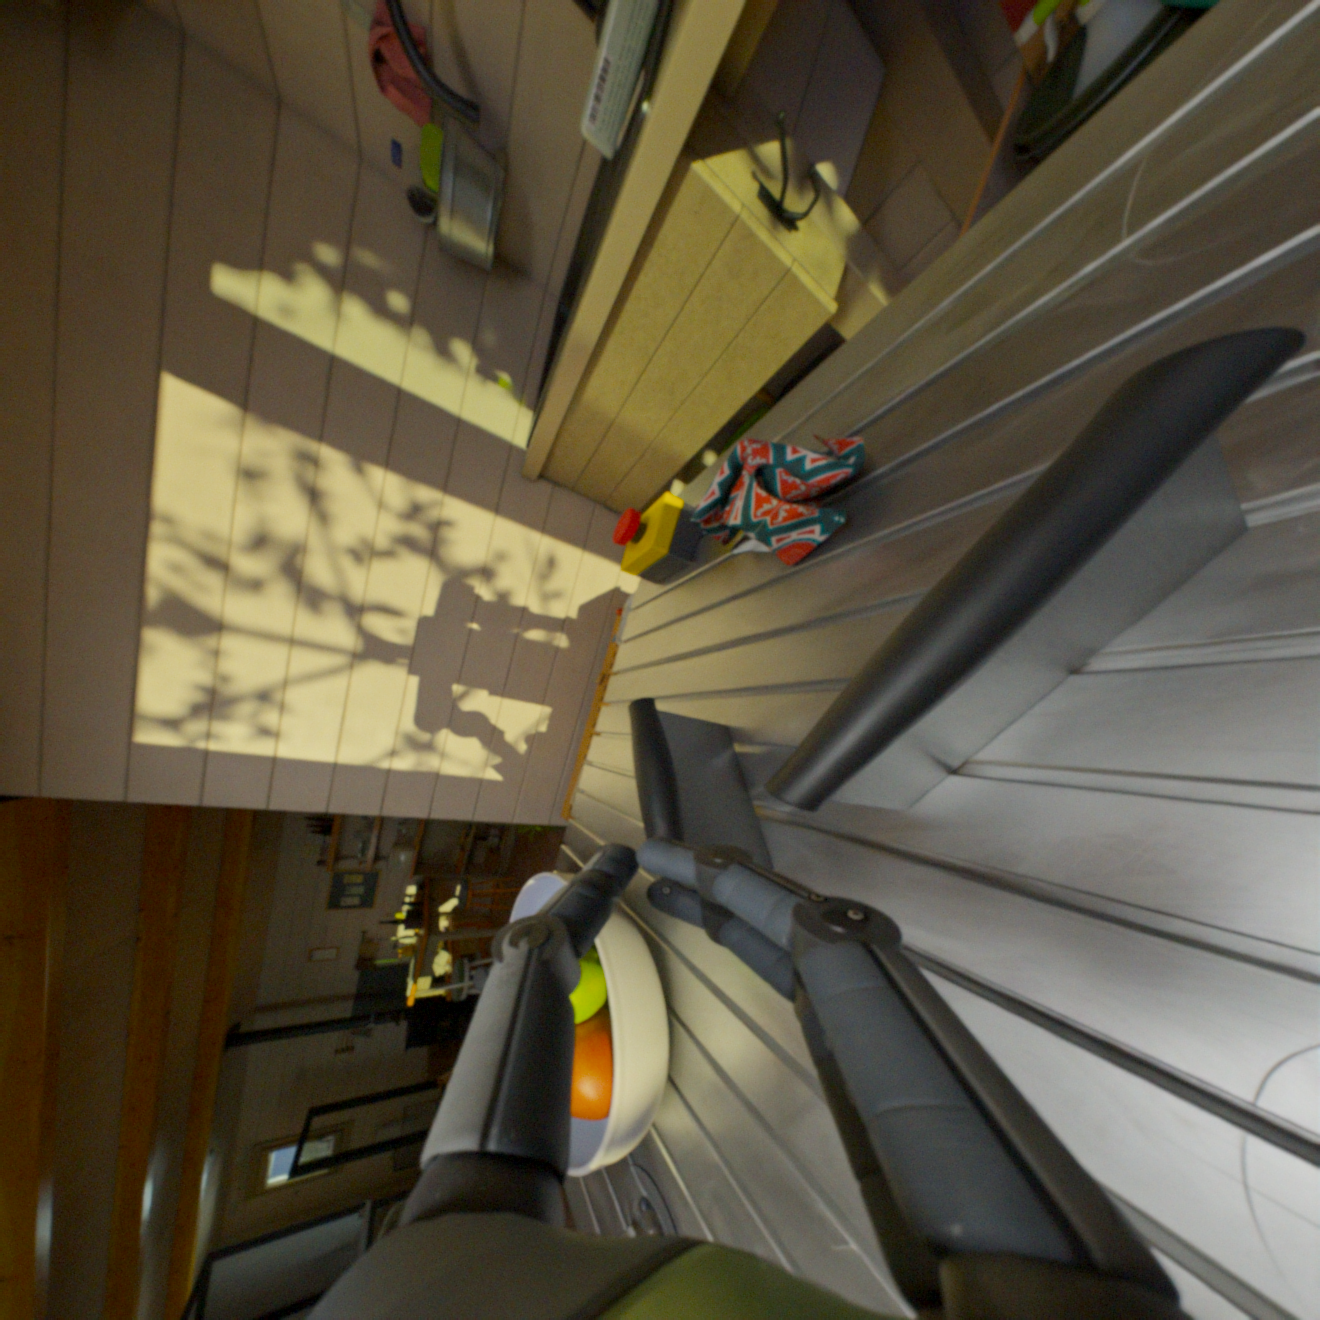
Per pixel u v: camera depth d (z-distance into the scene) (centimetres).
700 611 36.5
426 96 65.6
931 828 16.7
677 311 60.6
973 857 15.3
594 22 53.2
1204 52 13.9
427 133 66.6
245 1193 373.4
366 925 350.7
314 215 76.1
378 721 104.9
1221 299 13.0
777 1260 19.0
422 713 108.7
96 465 73.9
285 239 75.5
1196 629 11.7
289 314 78.4
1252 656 11.4
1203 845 11.0
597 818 46.8
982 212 57.2
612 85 50.4
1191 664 12.3
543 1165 5.1
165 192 68.7
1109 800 12.6
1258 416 11.5
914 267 79.6
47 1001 136.8
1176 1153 10.5
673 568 40.0
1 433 68.7
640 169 45.1
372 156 76.1
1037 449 16.0
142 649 83.2
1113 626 12.6
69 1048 164.7
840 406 25.6
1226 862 10.6
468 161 68.3
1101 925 12.3
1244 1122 9.9
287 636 92.3
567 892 10.9
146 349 72.5
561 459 96.5
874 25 52.3
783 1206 19.2
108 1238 217.8
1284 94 12.2
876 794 16.0
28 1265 157.1
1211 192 13.3
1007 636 9.6
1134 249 14.9
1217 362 7.1
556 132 69.4
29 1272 157.9
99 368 71.0
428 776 114.0
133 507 77.2
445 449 94.5
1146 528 10.1
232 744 93.7
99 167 65.4
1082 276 15.9
